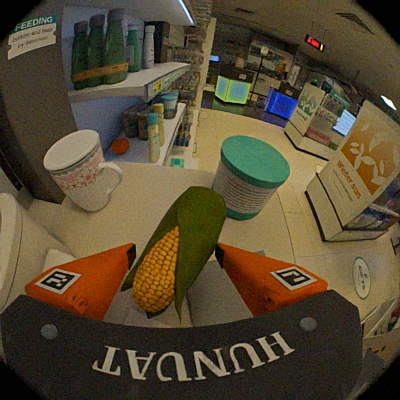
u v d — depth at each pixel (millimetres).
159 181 275
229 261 100
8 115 62
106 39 139
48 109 134
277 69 2573
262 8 1316
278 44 3723
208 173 305
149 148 452
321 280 51
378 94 1787
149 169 290
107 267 70
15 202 74
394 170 459
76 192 158
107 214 218
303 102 2031
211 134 2186
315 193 1472
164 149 548
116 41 153
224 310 157
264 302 53
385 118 444
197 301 161
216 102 3322
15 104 66
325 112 1765
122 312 140
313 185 1515
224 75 2927
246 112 3185
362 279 985
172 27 712
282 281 57
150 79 243
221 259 115
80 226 197
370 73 1164
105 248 186
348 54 1258
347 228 1015
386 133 479
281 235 238
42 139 143
